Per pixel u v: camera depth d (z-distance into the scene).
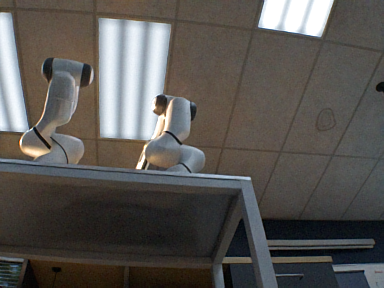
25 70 2.791
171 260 1.329
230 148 3.502
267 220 4.304
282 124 3.351
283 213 4.271
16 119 3.100
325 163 3.744
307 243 3.954
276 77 3.004
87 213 1.152
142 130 3.288
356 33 2.757
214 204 1.161
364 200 4.236
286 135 3.438
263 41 2.775
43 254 1.249
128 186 1.026
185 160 1.400
